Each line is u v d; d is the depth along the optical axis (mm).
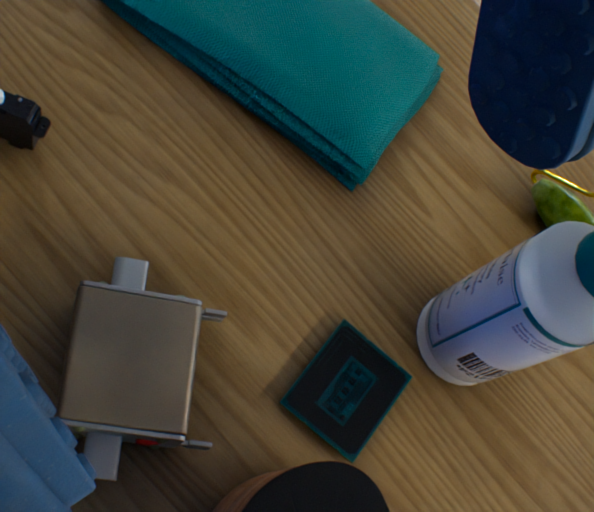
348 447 300
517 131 98
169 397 261
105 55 330
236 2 340
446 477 313
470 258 351
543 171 354
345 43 347
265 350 308
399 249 341
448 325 299
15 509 63
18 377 55
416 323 332
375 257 336
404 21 386
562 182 349
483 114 102
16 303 285
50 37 325
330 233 334
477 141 374
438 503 308
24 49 319
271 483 235
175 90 334
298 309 318
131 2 327
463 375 309
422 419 318
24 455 59
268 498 233
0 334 51
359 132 336
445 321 302
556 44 85
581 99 86
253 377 303
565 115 90
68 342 259
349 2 358
